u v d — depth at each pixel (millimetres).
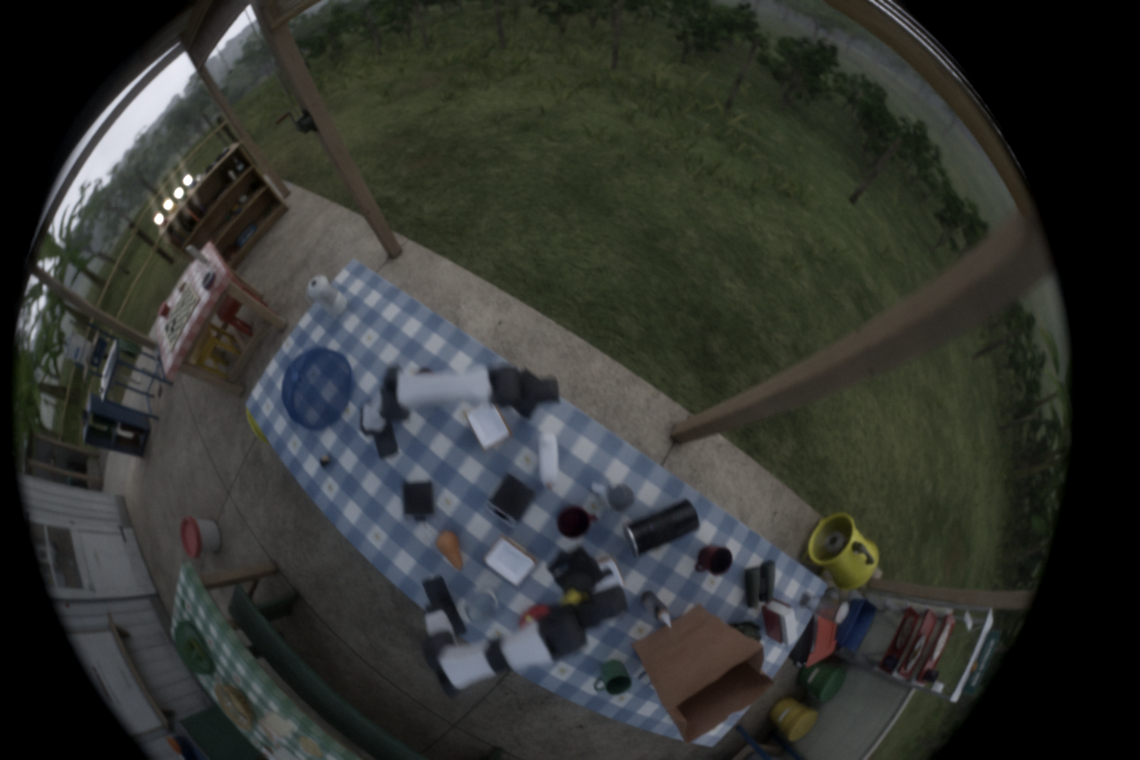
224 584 975
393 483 892
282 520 1538
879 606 1020
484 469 904
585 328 1839
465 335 1014
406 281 1950
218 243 1906
